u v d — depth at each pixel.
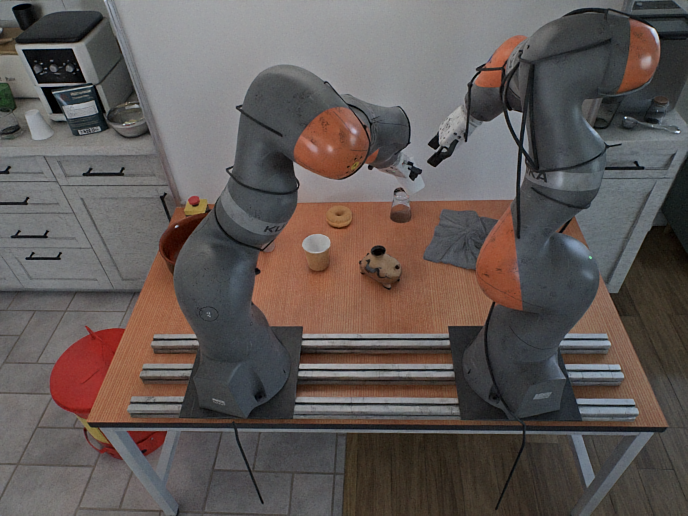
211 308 1.035
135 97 2.154
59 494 1.910
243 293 1.068
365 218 1.867
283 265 1.713
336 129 0.813
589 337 1.406
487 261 1.054
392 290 1.613
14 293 2.653
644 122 1.844
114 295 2.612
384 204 1.920
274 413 1.278
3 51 2.039
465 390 1.300
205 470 1.949
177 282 1.050
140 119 1.866
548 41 0.837
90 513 1.856
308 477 1.913
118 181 2.039
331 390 1.370
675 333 2.300
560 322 1.082
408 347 1.421
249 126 0.871
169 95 1.659
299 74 0.832
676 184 2.588
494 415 1.249
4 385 2.258
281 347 1.350
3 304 2.601
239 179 0.916
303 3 1.451
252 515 1.828
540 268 1.004
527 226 0.985
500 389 1.257
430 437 2.003
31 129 1.919
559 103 0.867
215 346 1.150
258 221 0.940
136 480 1.934
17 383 2.263
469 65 1.560
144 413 1.327
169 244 1.722
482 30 1.487
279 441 2.018
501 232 1.029
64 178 2.042
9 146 1.916
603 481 1.514
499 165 1.805
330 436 2.024
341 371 1.371
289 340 1.435
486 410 1.259
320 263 1.660
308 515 1.818
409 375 1.345
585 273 1.005
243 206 0.927
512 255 1.012
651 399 1.312
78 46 1.815
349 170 0.867
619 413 1.247
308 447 1.996
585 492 1.644
